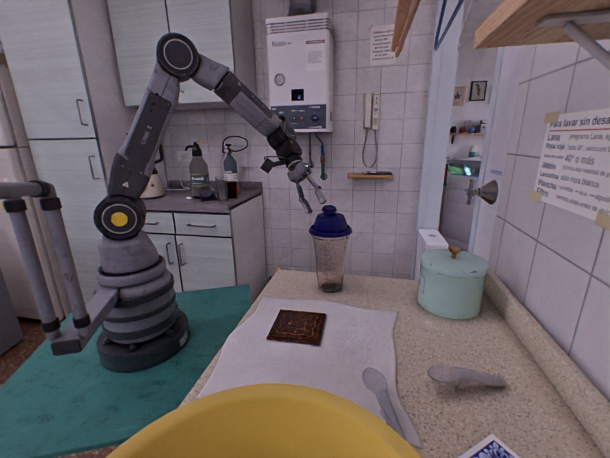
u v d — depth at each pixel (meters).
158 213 1.791
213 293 1.015
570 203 0.474
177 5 1.630
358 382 0.461
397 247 2.096
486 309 0.651
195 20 1.633
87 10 1.618
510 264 0.666
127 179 0.628
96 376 0.664
